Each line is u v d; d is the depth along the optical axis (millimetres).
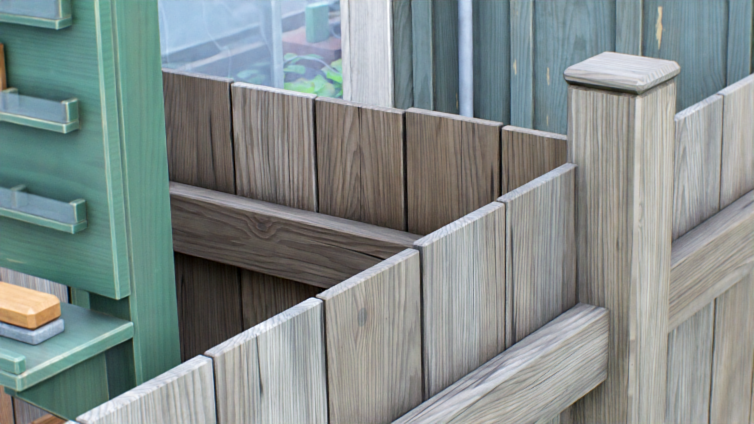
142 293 1524
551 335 1829
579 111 1848
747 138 2240
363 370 1592
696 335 2214
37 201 1527
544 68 2919
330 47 4149
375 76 3124
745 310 2339
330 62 4142
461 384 1718
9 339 1488
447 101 3057
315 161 2213
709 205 2175
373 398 1614
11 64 1497
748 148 2248
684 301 2060
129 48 1455
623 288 1878
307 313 1504
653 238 1886
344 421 1581
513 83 2954
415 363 1663
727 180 2208
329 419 1564
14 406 2186
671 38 2760
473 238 1709
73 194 1495
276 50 3081
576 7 2847
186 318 2432
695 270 2071
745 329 2351
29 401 1460
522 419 1774
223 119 2282
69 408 1503
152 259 1527
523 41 2918
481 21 2967
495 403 1721
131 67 1461
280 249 2230
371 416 1616
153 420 1357
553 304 1872
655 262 1901
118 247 1488
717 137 2160
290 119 2211
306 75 4134
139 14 1457
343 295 1544
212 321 2402
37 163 1512
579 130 1854
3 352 1423
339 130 2170
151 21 1471
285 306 2309
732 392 2354
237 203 2268
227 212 2267
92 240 1497
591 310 1892
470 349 1742
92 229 1493
